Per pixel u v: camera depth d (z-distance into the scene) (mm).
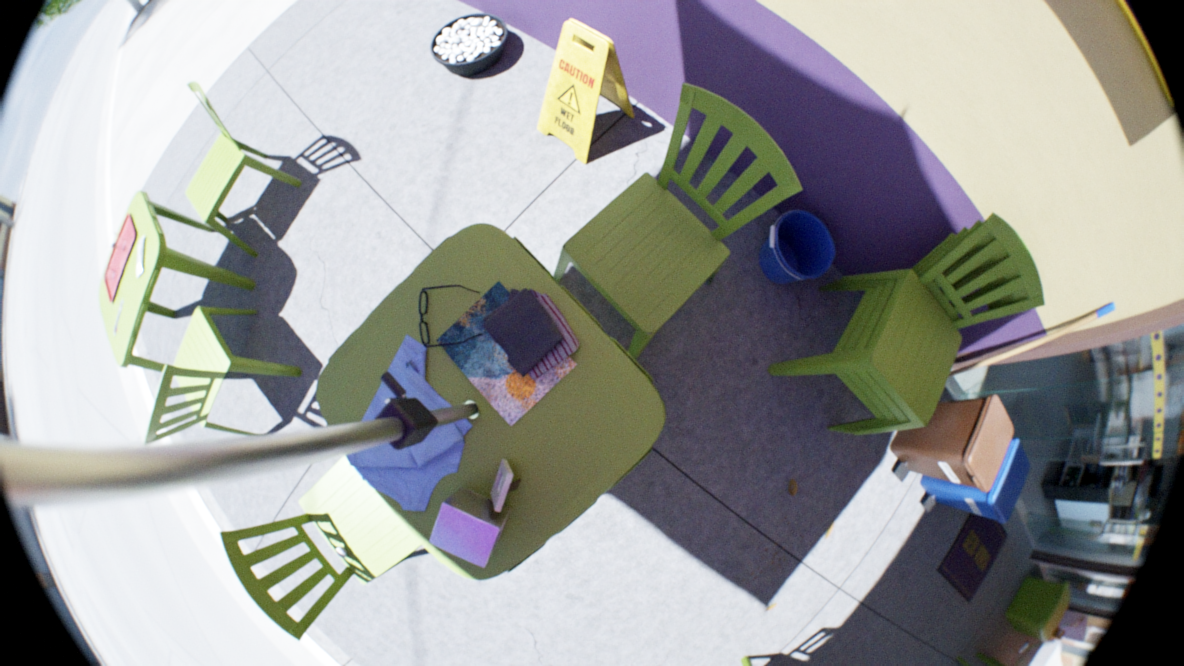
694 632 1375
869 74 856
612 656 1348
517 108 1846
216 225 1347
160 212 1246
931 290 1042
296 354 1597
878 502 1489
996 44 428
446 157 1790
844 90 979
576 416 895
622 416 897
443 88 1874
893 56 740
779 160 891
